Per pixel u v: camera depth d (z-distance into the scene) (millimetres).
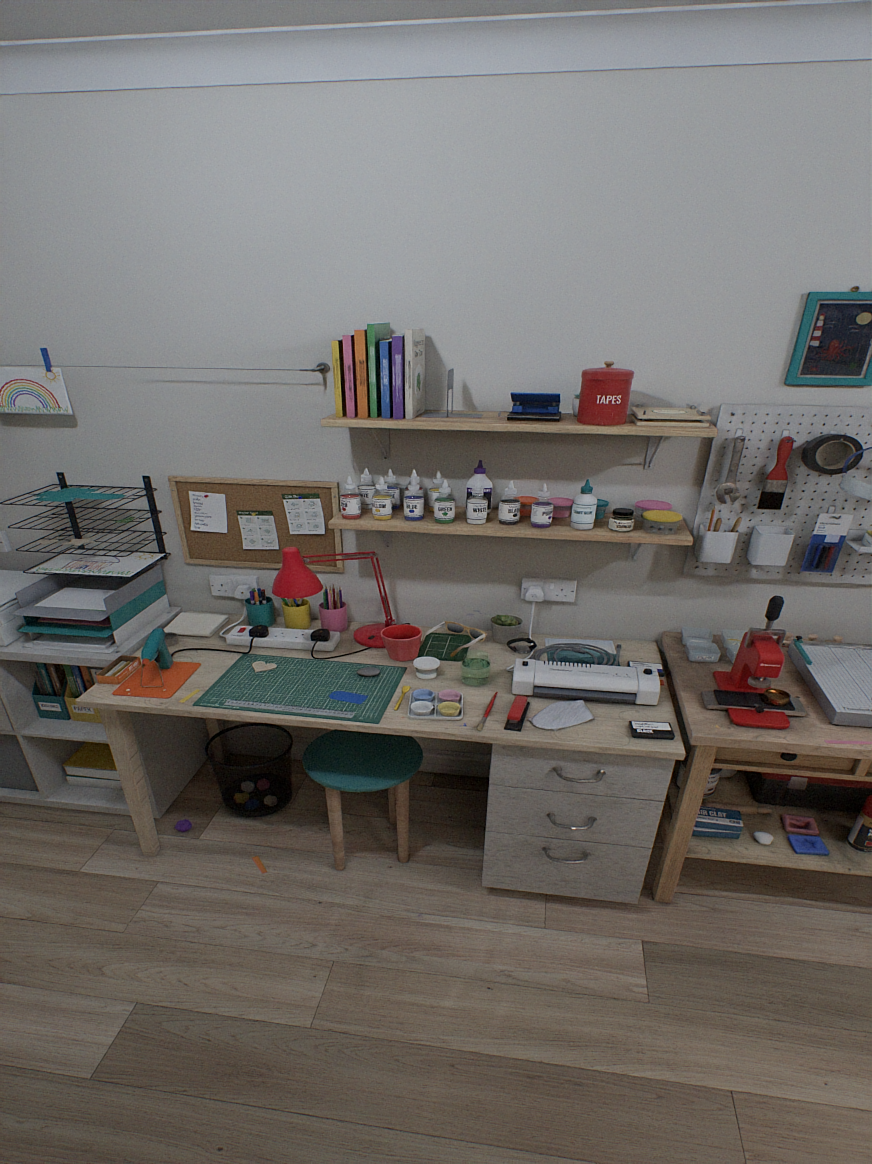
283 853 2160
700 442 1799
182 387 1927
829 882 2059
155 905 1972
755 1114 1468
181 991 1726
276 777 2250
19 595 1996
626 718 1719
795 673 1862
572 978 1763
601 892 1907
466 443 1891
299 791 2436
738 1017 1667
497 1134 1431
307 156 1594
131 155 1646
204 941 1861
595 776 1690
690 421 1612
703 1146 1411
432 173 1576
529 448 1873
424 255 1666
